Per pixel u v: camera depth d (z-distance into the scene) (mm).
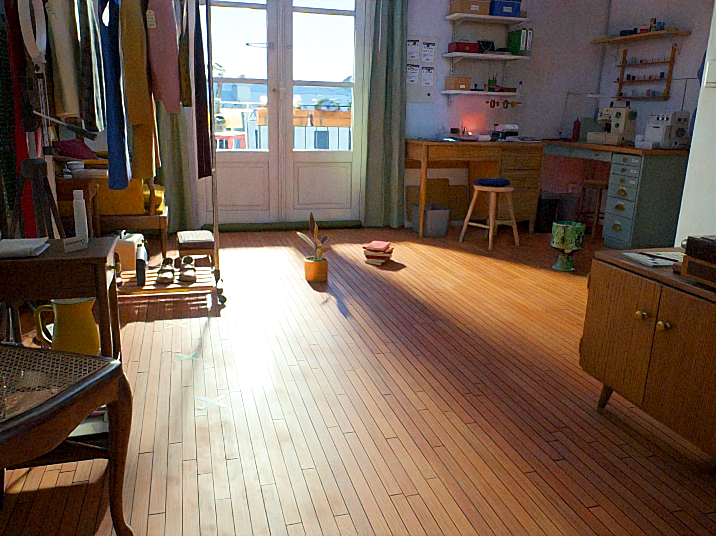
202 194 4626
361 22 4638
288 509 1478
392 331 2678
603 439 1835
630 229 4264
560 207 5248
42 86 2293
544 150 5228
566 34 5143
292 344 2501
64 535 1369
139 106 2546
